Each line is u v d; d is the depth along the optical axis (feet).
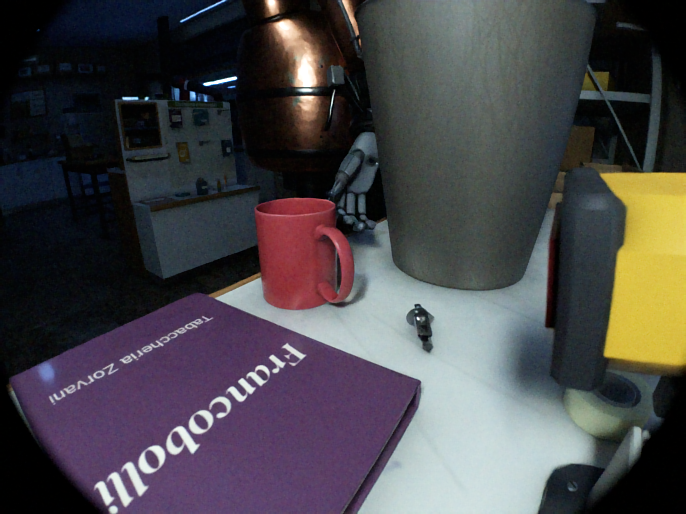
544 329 0.893
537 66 0.858
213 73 14.322
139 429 0.496
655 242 0.178
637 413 0.502
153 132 7.339
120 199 7.669
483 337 0.872
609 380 0.614
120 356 0.676
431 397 0.673
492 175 0.975
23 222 13.885
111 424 0.498
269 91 2.346
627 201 0.199
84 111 19.608
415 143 1.027
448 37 0.863
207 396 0.578
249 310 1.024
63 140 11.771
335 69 1.290
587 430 0.549
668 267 0.172
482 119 0.919
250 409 0.553
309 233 0.950
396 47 0.953
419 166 1.047
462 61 0.875
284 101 2.339
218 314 0.857
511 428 0.583
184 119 7.944
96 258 9.333
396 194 1.166
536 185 1.011
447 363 0.776
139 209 7.103
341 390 0.598
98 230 12.274
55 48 17.037
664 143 3.035
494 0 0.796
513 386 0.690
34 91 16.712
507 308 1.014
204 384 0.608
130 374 0.623
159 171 7.680
